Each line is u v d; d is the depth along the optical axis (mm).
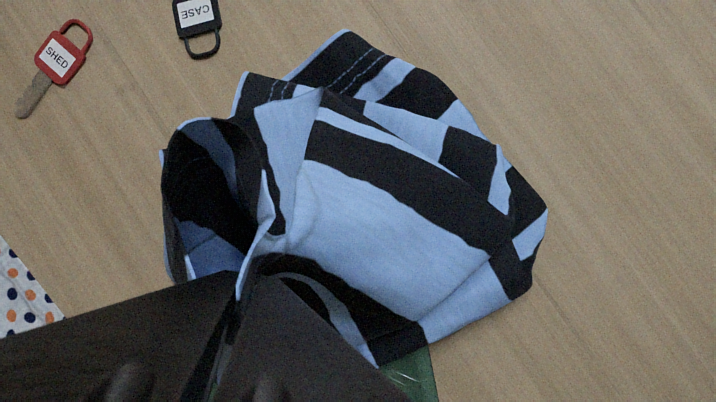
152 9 225
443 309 190
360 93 205
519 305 202
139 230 226
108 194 228
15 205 234
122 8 227
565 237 200
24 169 234
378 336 186
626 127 197
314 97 201
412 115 201
